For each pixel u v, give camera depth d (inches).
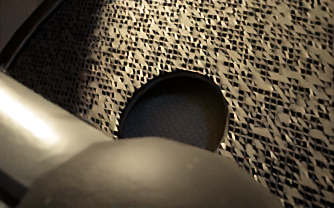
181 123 6.81
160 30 6.87
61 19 7.89
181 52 6.58
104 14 7.44
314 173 5.44
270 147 5.70
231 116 6.02
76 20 7.65
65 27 7.67
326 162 5.45
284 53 6.13
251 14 6.52
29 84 7.45
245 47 6.32
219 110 6.70
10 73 7.78
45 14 7.92
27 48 7.86
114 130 6.45
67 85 7.08
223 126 6.59
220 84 6.20
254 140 5.77
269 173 5.57
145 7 7.26
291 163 5.56
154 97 7.12
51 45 7.64
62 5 8.00
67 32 7.60
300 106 5.78
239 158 5.79
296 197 5.39
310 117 5.70
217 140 6.54
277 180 5.53
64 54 7.39
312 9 6.30
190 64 6.45
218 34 6.54
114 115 6.54
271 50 6.79
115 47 7.03
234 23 6.52
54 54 7.50
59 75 7.87
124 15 7.25
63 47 7.50
